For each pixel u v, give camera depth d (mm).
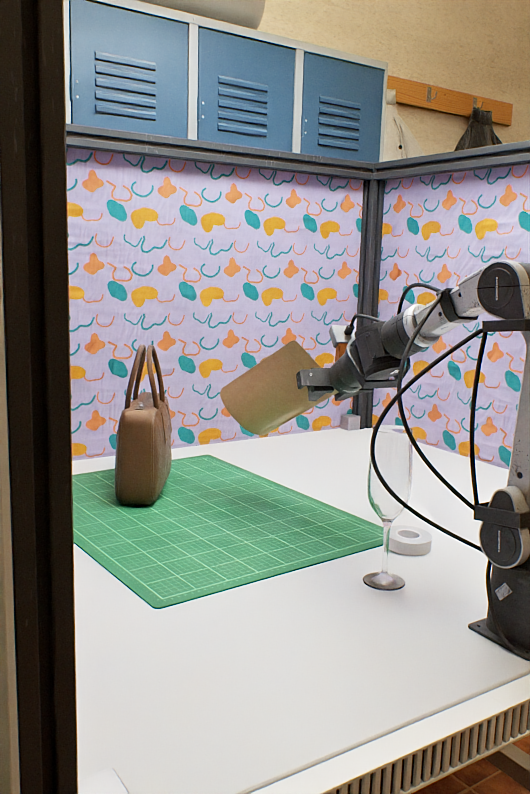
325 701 729
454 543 1159
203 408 1724
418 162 1704
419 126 2555
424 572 1045
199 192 1629
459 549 1135
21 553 467
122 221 1544
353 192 1859
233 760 639
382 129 2008
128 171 1534
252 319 1757
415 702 732
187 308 1659
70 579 489
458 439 1713
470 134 2614
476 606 944
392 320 985
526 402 814
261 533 1171
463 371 1686
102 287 1544
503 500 826
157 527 1184
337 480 1481
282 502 1326
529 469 817
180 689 742
